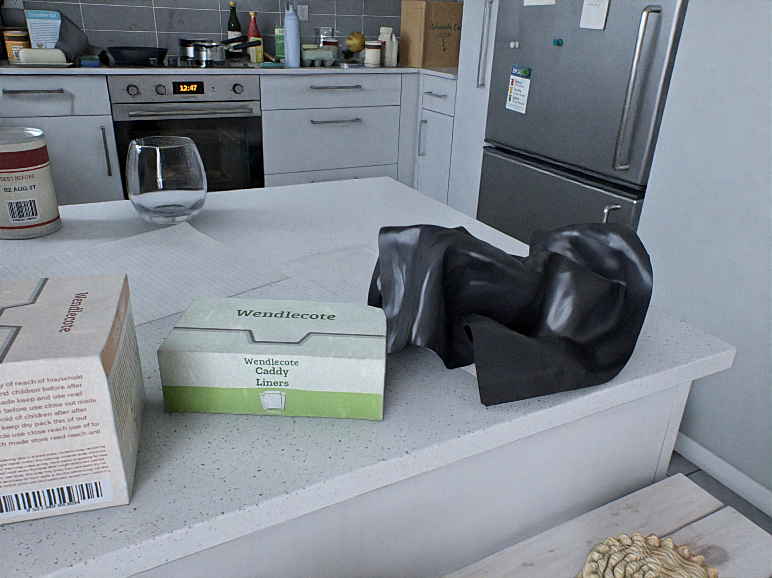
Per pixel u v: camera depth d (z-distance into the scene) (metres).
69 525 0.329
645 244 1.794
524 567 0.482
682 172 1.653
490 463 0.468
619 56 1.793
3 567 0.304
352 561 0.435
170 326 0.531
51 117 2.357
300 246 0.719
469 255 0.478
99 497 0.337
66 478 0.327
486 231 0.794
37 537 0.321
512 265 0.481
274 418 0.418
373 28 3.432
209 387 0.411
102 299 0.358
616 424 0.530
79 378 0.307
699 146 1.600
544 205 2.165
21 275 0.613
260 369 0.405
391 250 0.538
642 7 1.703
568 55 1.960
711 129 1.564
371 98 2.944
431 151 3.036
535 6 2.051
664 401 0.553
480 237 0.772
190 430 0.403
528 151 2.197
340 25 3.340
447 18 3.014
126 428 0.349
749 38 1.450
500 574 0.475
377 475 0.383
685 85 1.607
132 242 0.707
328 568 0.426
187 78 2.526
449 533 0.476
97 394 0.312
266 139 2.777
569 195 2.052
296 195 0.911
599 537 0.513
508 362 0.437
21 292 0.363
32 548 0.315
